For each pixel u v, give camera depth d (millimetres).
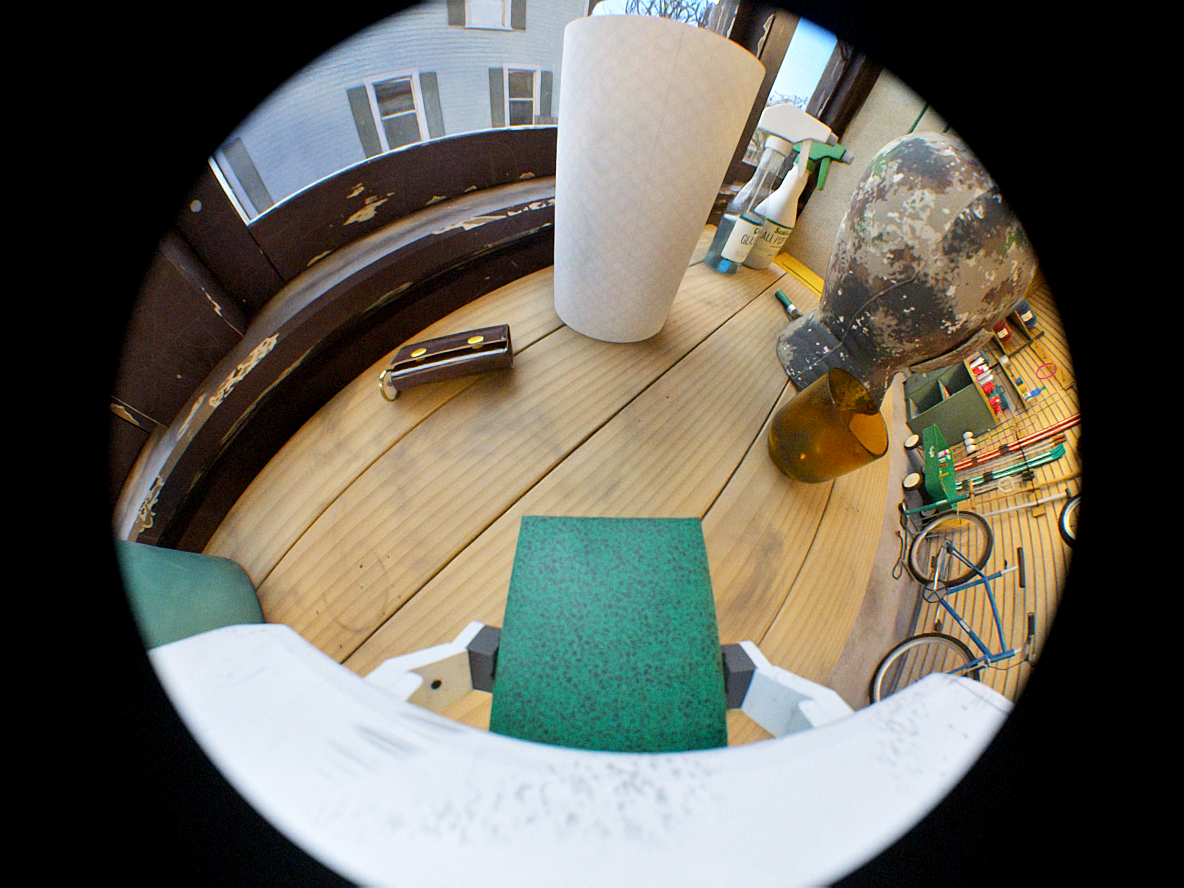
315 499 146
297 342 130
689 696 54
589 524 93
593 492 178
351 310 155
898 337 127
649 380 220
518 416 193
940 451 1249
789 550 177
